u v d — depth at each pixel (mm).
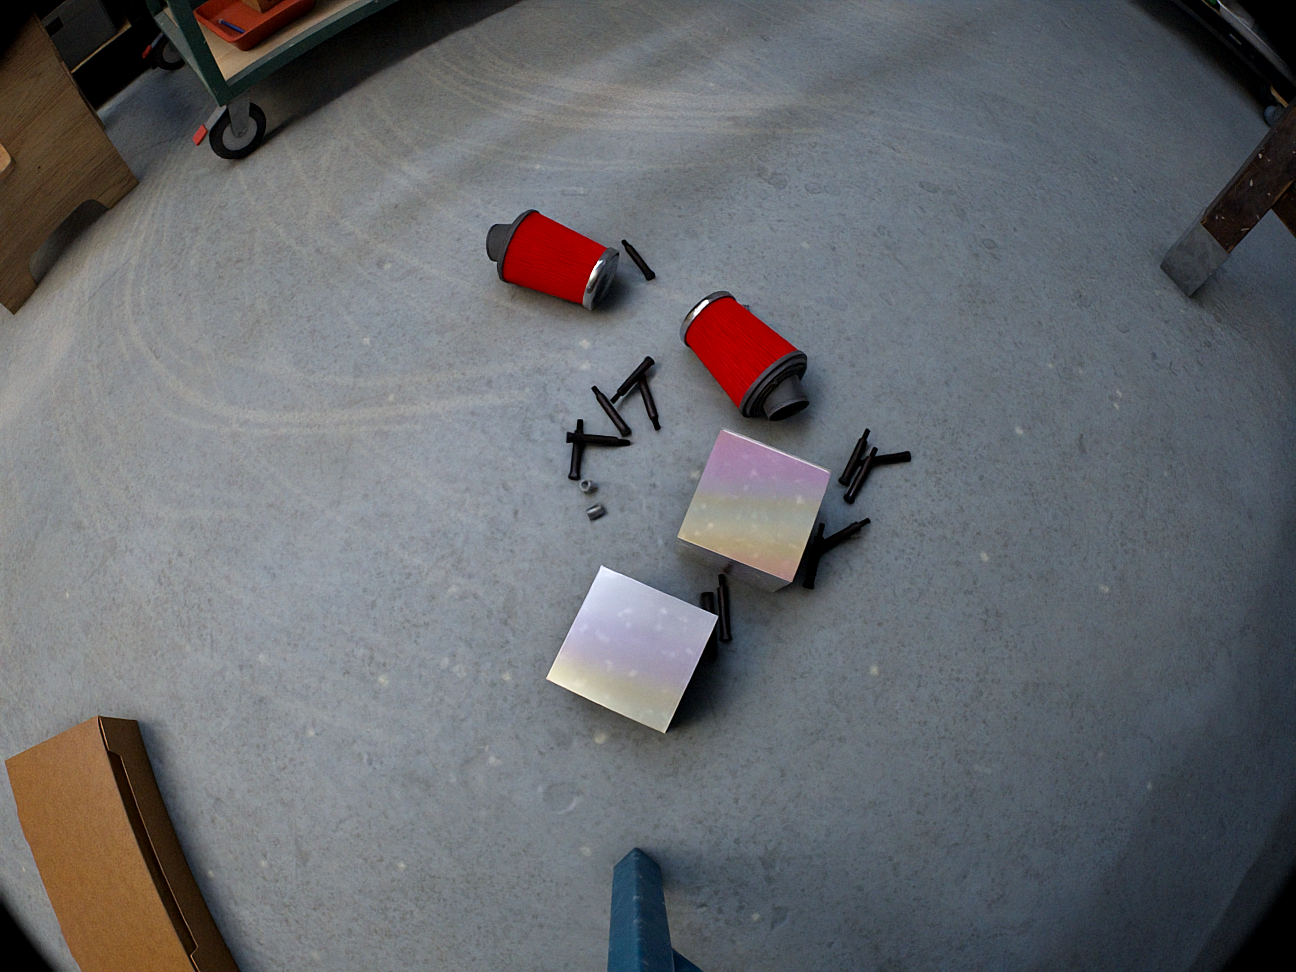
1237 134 1040
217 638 631
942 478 705
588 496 693
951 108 926
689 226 812
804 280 788
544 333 756
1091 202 873
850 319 771
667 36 961
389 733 607
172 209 842
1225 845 537
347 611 647
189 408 723
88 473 691
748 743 612
